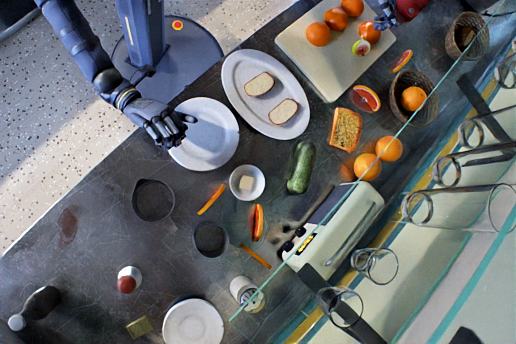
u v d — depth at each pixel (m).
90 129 1.596
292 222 0.870
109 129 1.620
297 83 0.895
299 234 0.802
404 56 0.998
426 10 1.076
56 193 1.524
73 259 0.726
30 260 0.700
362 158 0.882
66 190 1.538
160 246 0.781
